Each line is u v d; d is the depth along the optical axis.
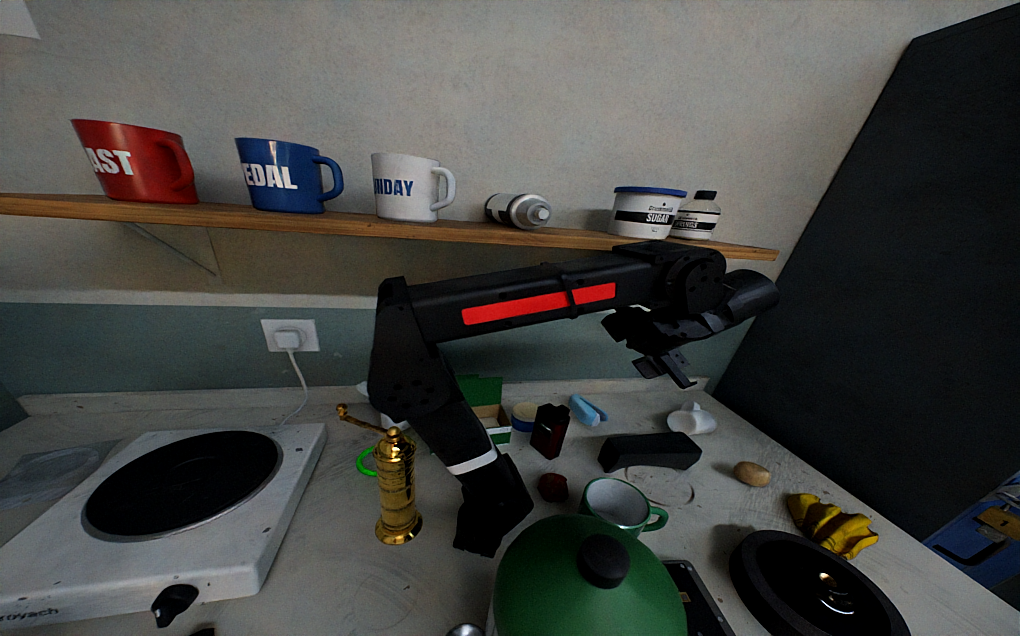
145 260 0.516
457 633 0.339
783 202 0.662
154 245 0.508
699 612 0.362
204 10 0.394
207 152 0.462
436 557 0.414
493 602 0.229
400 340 0.220
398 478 0.374
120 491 0.402
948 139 0.506
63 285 0.514
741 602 0.393
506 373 0.759
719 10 0.483
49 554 0.339
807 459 0.688
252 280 0.559
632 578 0.211
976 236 0.479
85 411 0.608
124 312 0.548
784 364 0.736
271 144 0.361
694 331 0.316
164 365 0.606
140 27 0.392
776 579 0.385
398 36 0.436
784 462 0.637
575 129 0.529
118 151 0.342
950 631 0.381
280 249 0.542
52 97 0.409
